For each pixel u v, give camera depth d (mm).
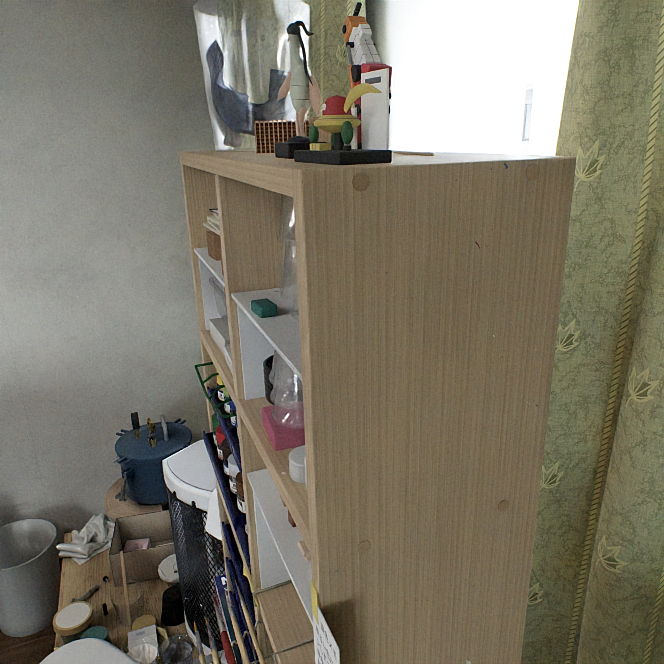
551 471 601
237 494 610
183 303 1916
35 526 1890
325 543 330
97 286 1799
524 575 407
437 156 357
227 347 602
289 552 447
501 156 336
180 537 1085
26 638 1774
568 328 543
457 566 378
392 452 328
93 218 1736
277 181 298
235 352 506
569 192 319
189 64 1706
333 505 324
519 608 416
